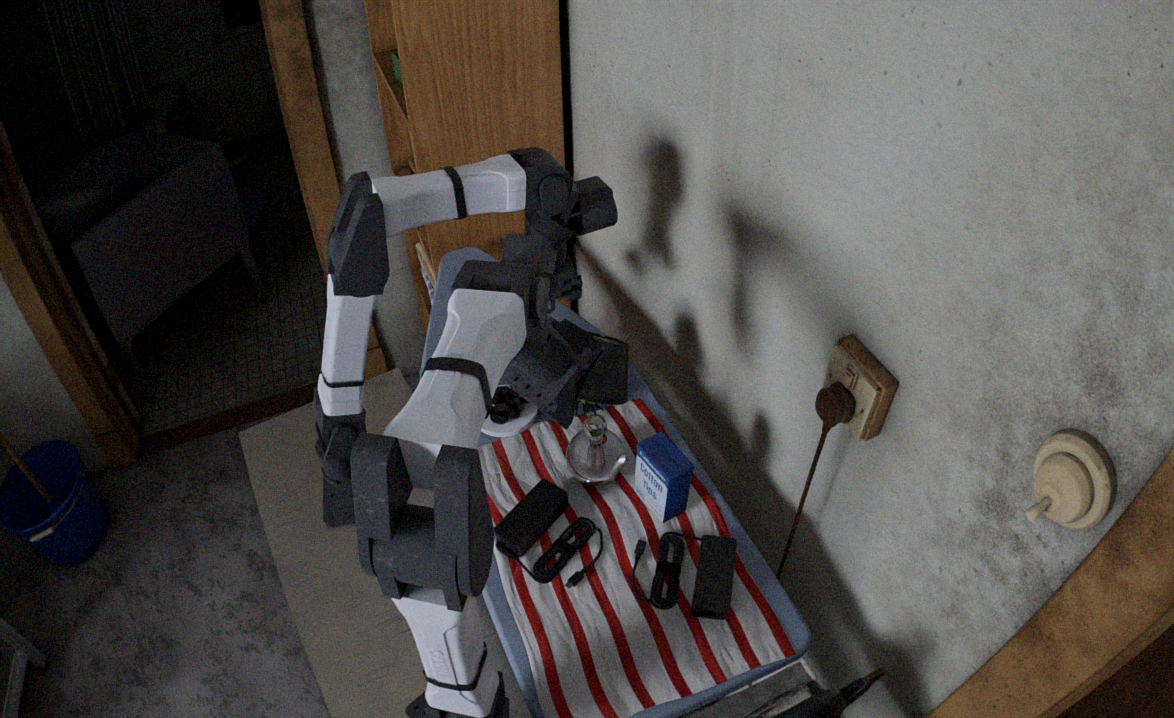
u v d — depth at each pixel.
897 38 0.531
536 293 0.642
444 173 0.820
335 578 0.914
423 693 0.786
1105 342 0.422
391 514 0.492
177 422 2.221
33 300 1.571
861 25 0.566
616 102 1.136
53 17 2.321
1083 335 0.442
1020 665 0.549
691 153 0.957
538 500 0.920
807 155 0.717
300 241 3.011
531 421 1.049
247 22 3.333
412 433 0.497
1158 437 0.387
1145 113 0.330
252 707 1.506
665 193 1.075
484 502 0.512
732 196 0.892
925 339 0.627
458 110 1.240
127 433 2.054
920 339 0.634
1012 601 0.575
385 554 0.500
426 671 0.600
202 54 3.408
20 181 1.506
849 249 0.701
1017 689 0.555
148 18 3.104
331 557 0.938
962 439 0.609
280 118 3.898
